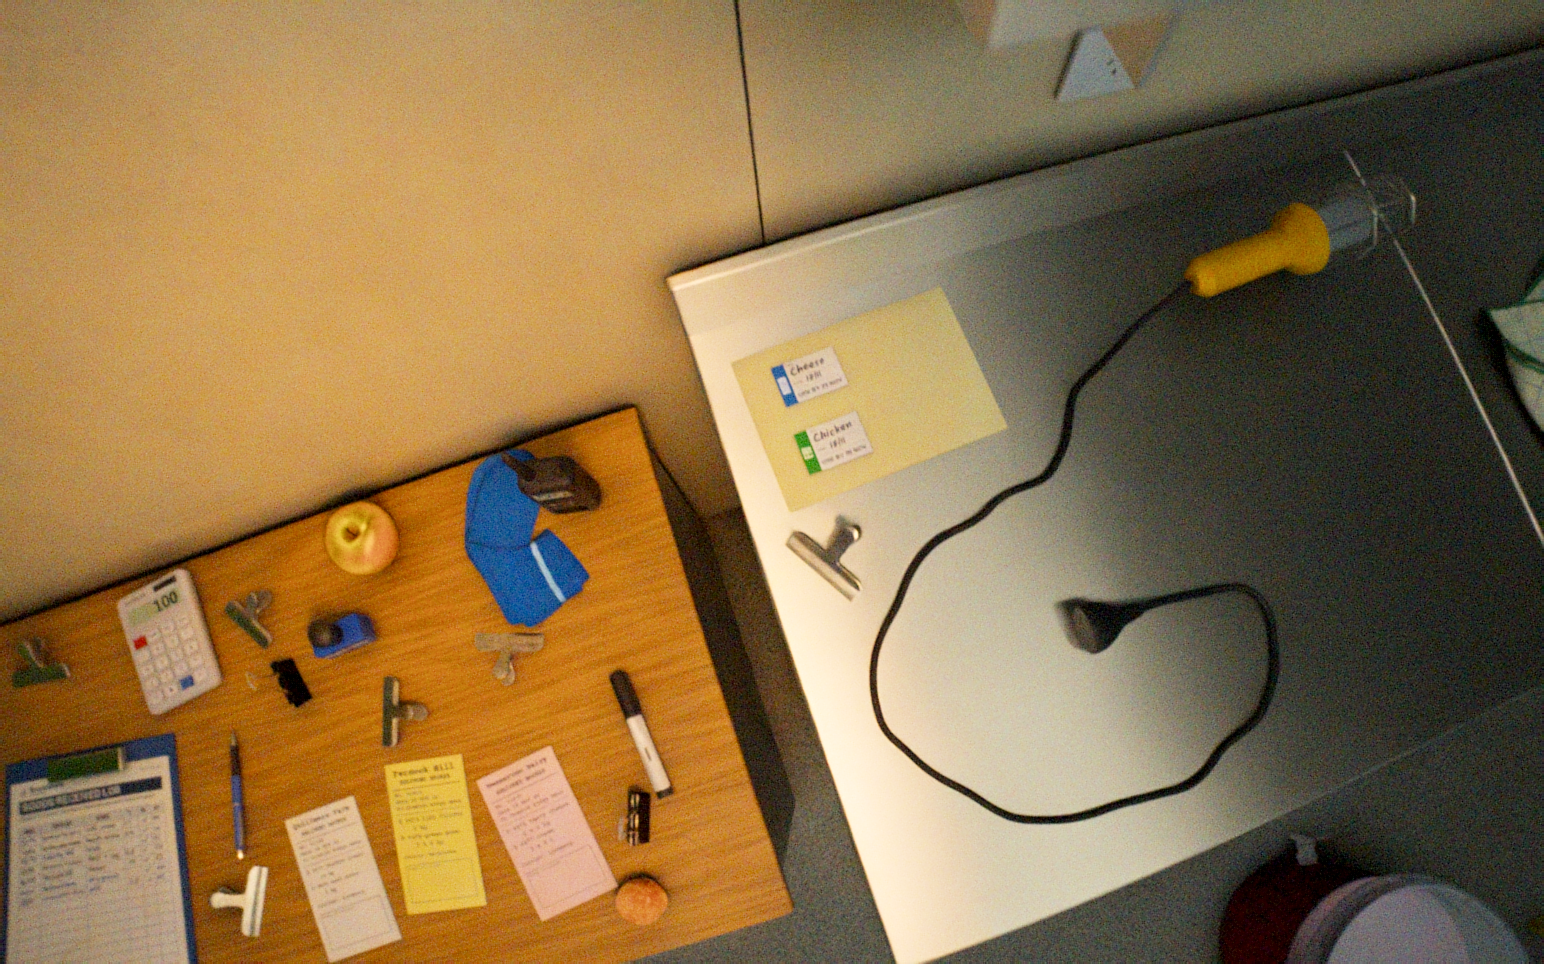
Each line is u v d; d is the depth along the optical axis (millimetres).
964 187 765
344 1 372
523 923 823
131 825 839
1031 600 741
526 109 493
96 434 637
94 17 329
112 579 938
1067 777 704
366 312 633
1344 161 849
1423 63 776
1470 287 812
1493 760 1535
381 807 851
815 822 1539
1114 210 828
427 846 840
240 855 831
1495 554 743
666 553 916
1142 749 709
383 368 723
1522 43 796
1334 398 783
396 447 887
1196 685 721
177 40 354
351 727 872
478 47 433
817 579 748
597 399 955
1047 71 625
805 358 793
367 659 890
